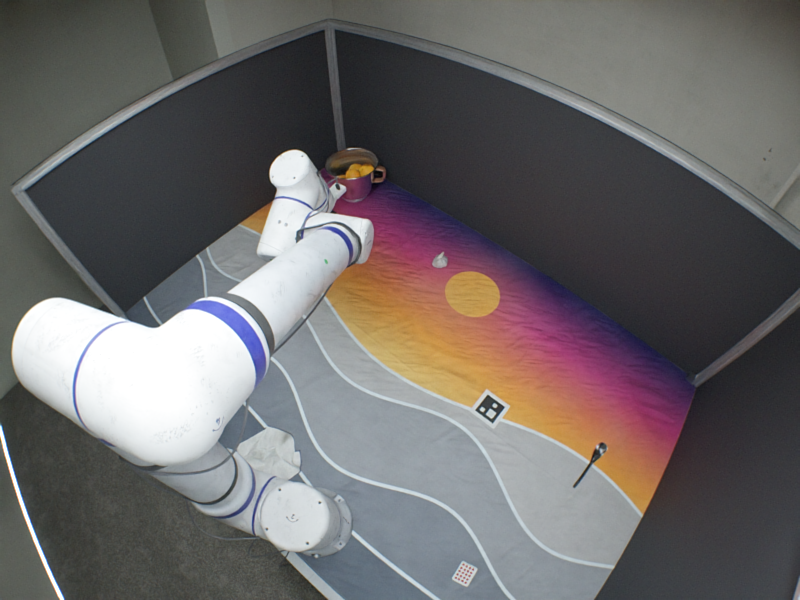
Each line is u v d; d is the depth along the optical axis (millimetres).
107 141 942
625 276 1191
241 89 1226
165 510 1546
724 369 1028
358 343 1294
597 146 977
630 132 852
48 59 1155
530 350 1281
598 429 1116
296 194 835
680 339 1158
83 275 1089
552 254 1376
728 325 975
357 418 1148
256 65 1206
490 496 1013
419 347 1287
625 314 1289
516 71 980
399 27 1327
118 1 1244
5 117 1135
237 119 1295
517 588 858
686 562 595
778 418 601
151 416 285
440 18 1183
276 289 509
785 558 354
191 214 1382
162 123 1065
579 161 1053
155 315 1345
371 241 867
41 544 1319
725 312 961
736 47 612
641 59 827
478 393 1196
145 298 1390
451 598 850
